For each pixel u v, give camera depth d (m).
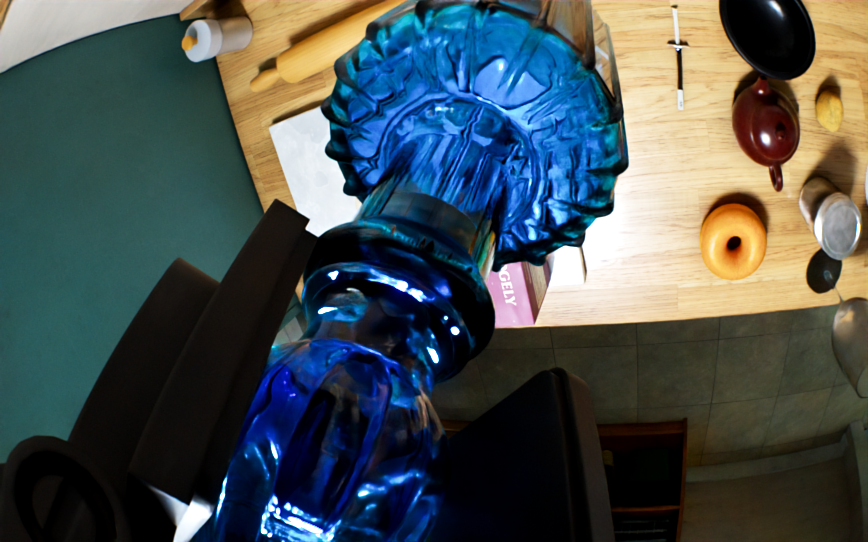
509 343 1.847
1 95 0.284
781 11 0.309
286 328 2.189
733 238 0.489
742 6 0.336
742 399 1.545
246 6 0.576
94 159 0.457
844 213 0.328
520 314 0.511
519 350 1.845
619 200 0.531
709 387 1.586
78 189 0.436
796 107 0.376
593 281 0.595
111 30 0.444
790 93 0.372
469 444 0.075
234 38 0.564
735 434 1.629
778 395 1.462
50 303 0.392
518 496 0.058
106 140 0.472
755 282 0.499
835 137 0.361
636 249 0.551
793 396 1.431
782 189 0.431
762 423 1.549
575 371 1.792
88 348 0.442
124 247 0.508
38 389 0.356
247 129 0.686
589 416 0.063
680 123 0.457
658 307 0.574
